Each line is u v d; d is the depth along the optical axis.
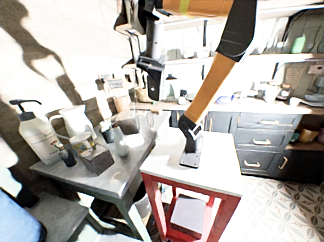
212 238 0.453
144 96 1.077
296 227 0.777
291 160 0.964
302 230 0.757
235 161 0.373
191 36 0.961
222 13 0.207
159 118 0.815
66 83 0.585
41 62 0.474
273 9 0.635
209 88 0.292
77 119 0.521
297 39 0.673
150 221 0.776
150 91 0.506
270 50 0.872
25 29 0.413
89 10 0.670
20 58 0.409
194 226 0.616
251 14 0.174
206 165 0.369
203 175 0.335
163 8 0.268
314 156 0.886
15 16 0.385
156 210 0.501
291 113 0.782
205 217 0.732
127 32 0.925
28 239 0.279
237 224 0.839
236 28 0.194
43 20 0.464
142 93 1.054
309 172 0.977
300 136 0.971
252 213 0.895
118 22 0.933
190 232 0.624
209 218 0.725
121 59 1.016
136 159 0.454
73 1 0.574
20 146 0.426
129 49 1.125
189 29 0.939
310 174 0.984
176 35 0.983
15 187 0.376
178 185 0.349
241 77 1.020
